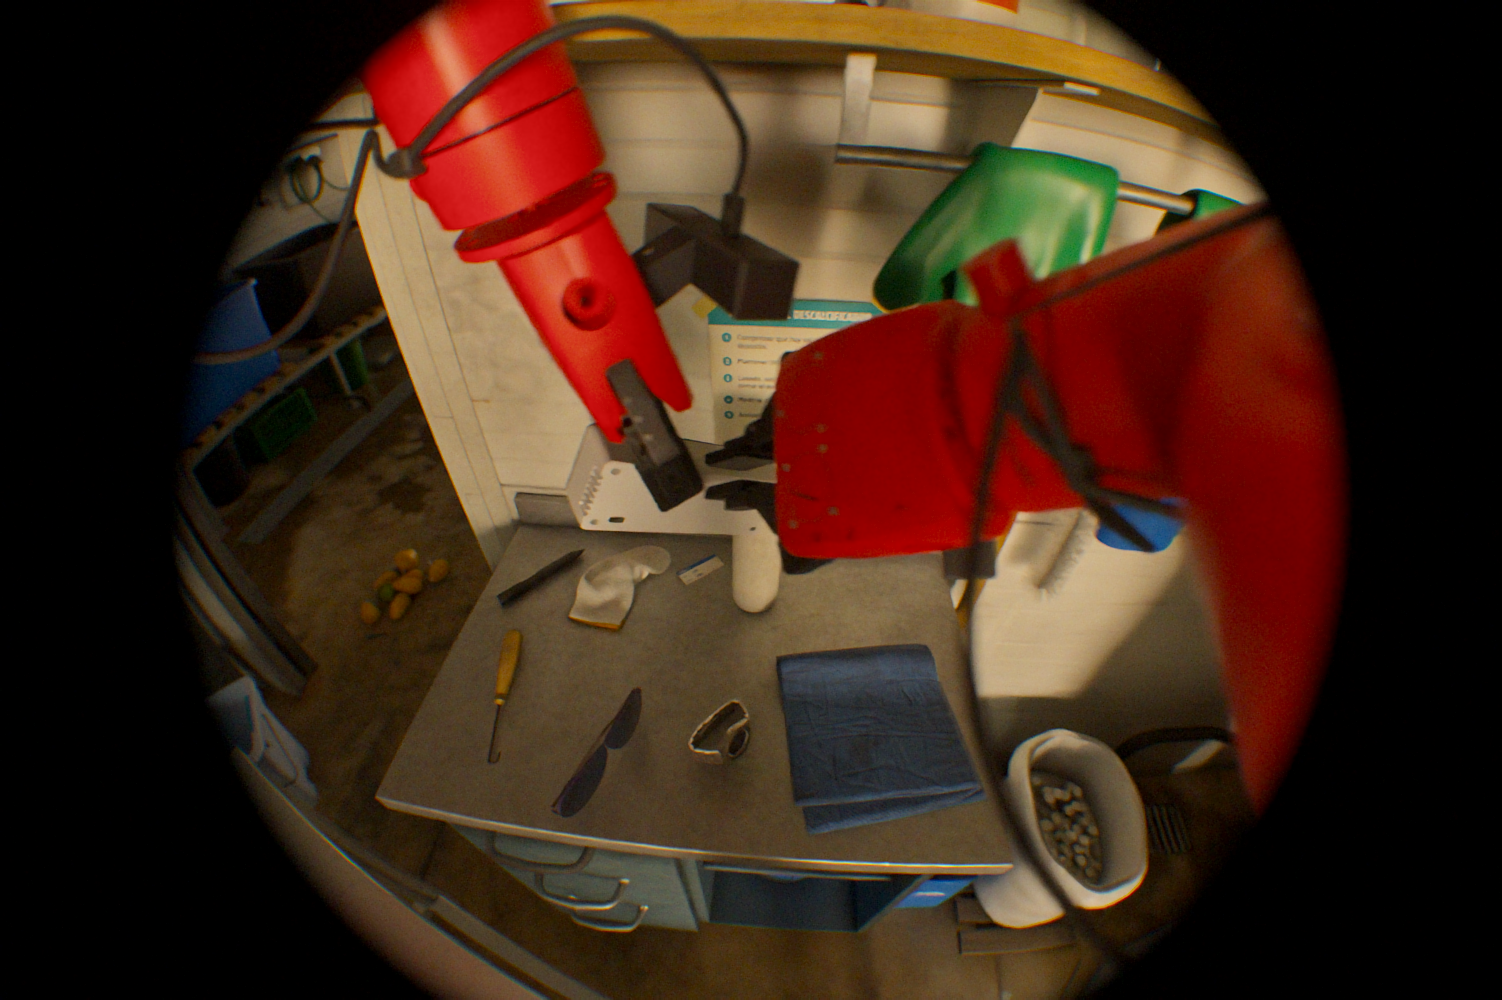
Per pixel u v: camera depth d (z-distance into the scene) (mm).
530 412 683
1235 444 57
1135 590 833
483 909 1047
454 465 748
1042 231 306
